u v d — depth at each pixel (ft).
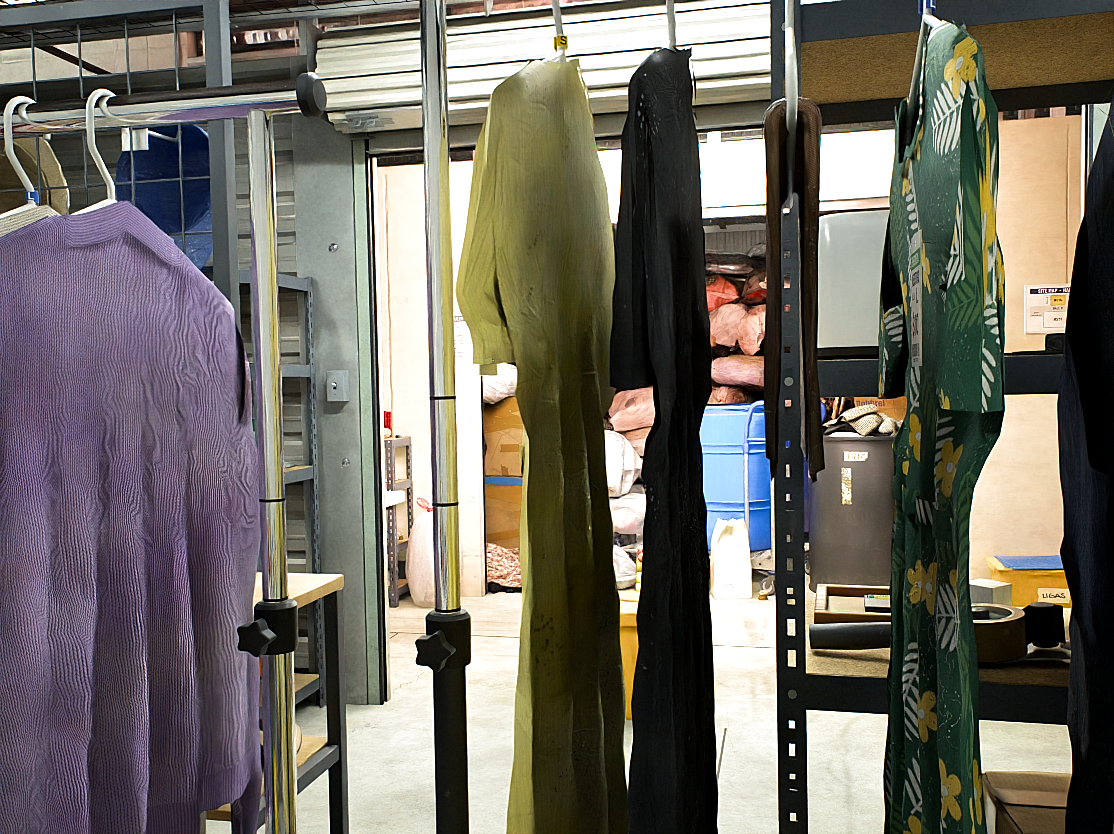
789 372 3.950
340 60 11.157
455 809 3.085
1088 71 4.723
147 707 3.444
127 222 3.376
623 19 10.450
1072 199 16.088
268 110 3.211
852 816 9.113
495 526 19.929
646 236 2.125
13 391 2.902
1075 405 3.337
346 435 12.409
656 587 2.338
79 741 3.133
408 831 8.974
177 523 3.692
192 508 3.793
